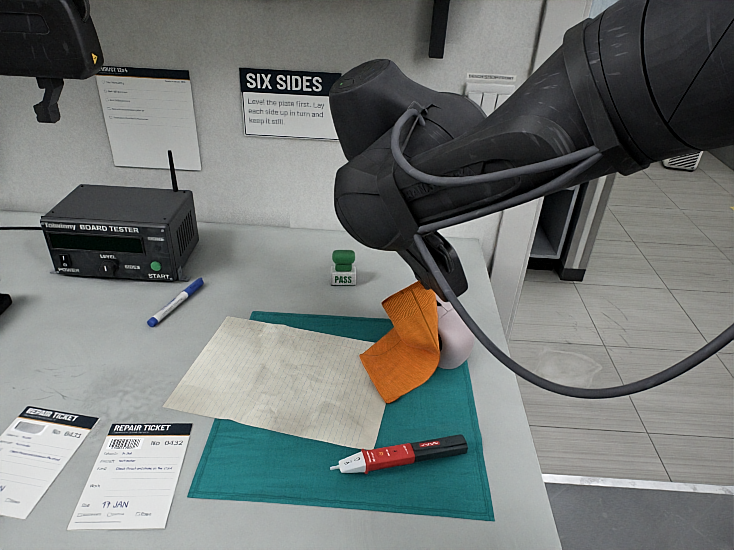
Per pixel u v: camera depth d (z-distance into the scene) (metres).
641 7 0.315
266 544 0.597
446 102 0.532
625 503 1.652
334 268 1.007
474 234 1.187
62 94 1.061
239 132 1.086
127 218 0.948
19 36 0.484
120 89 1.046
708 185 3.720
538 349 2.228
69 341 0.856
